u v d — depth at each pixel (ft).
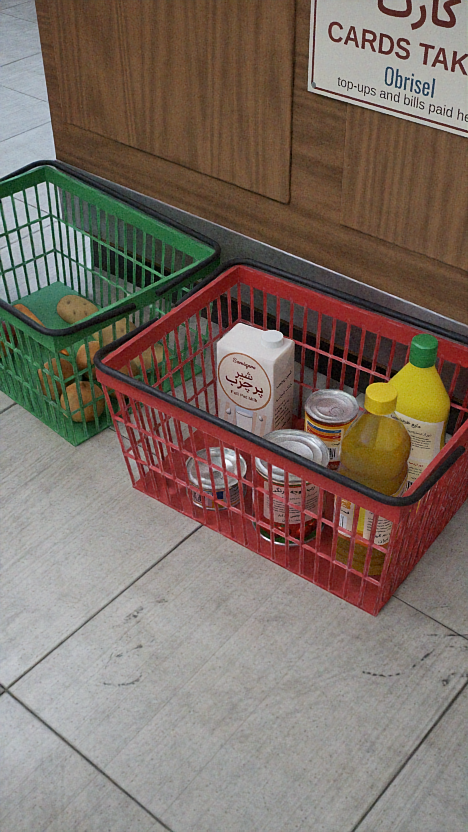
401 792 3.287
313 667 3.685
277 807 3.251
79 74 5.022
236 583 4.012
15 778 3.344
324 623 3.847
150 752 3.415
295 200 4.494
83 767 3.373
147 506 4.369
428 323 4.140
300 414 4.801
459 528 4.242
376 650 3.743
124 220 5.130
